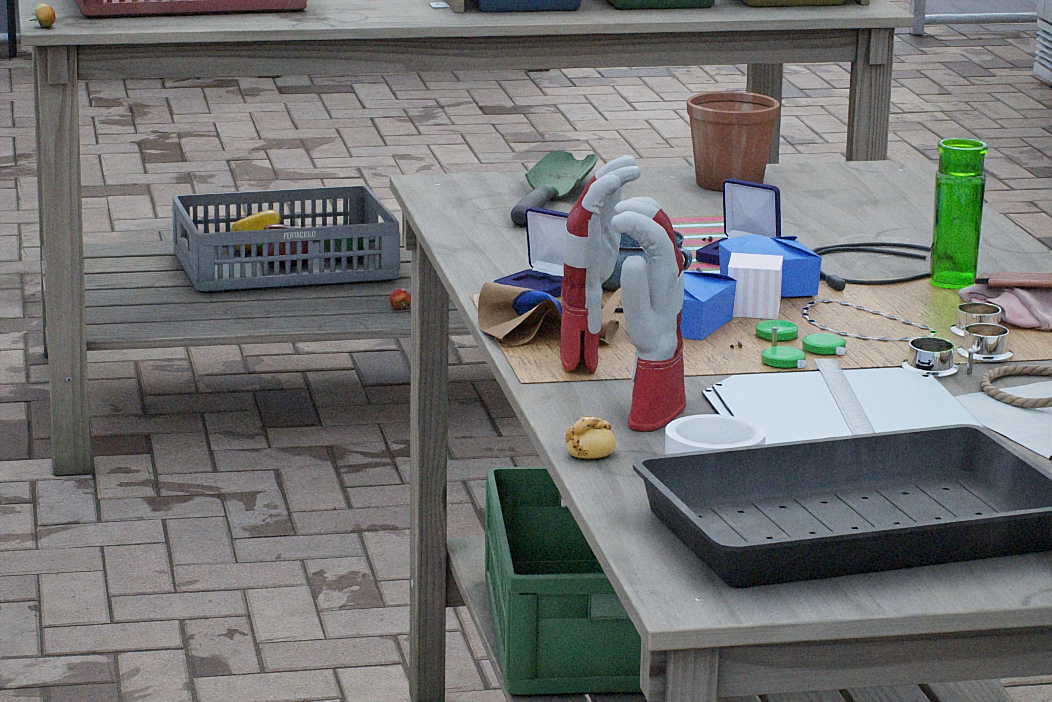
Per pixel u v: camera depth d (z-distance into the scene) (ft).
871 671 8.136
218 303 16.921
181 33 15.448
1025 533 8.342
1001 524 8.293
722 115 12.331
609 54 16.094
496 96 26.105
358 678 13.611
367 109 25.495
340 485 16.198
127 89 26.146
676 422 9.007
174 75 15.644
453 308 16.917
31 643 13.952
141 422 17.155
